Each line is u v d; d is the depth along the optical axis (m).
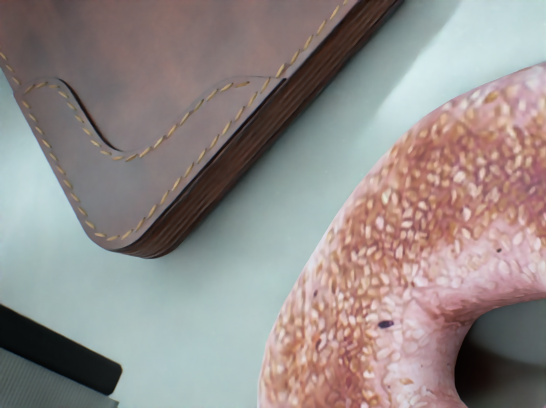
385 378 0.228
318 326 0.237
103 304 0.296
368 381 0.229
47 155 0.289
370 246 0.232
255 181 0.278
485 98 0.222
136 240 0.272
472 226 0.220
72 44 0.291
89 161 0.282
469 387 0.245
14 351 0.083
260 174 0.277
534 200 0.213
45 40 0.296
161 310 0.287
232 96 0.265
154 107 0.277
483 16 0.254
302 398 0.237
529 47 0.248
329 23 0.257
